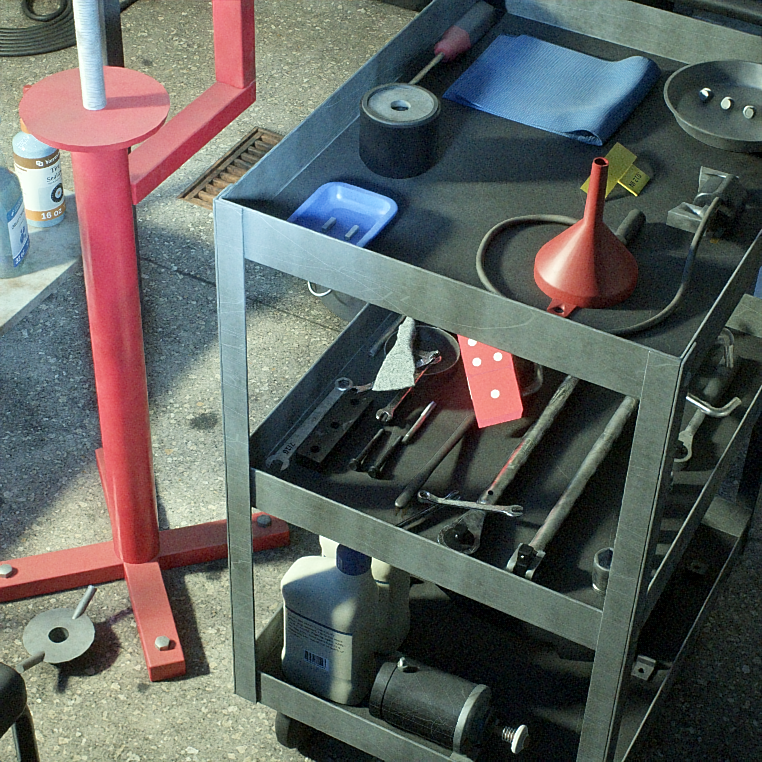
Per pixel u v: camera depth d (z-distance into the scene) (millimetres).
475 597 1595
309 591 1793
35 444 2368
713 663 2106
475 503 1660
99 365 1950
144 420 2017
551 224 1523
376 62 1647
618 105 1647
